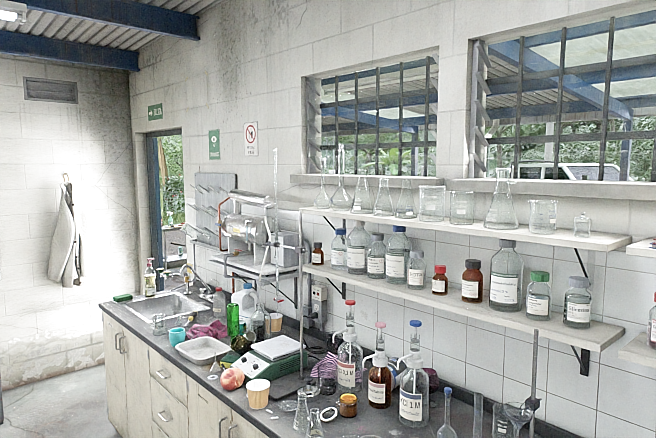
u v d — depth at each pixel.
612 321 1.378
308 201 2.400
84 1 2.681
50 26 3.286
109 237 4.152
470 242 1.707
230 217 2.642
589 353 1.430
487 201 1.650
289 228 2.532
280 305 2.655
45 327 3.879
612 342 1.286
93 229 4.058
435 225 1.581
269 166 2.636
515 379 1.620
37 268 3.802
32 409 3.439
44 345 3.886
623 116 3.853
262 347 2.010
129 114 4.177
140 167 4.202
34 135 3.710
